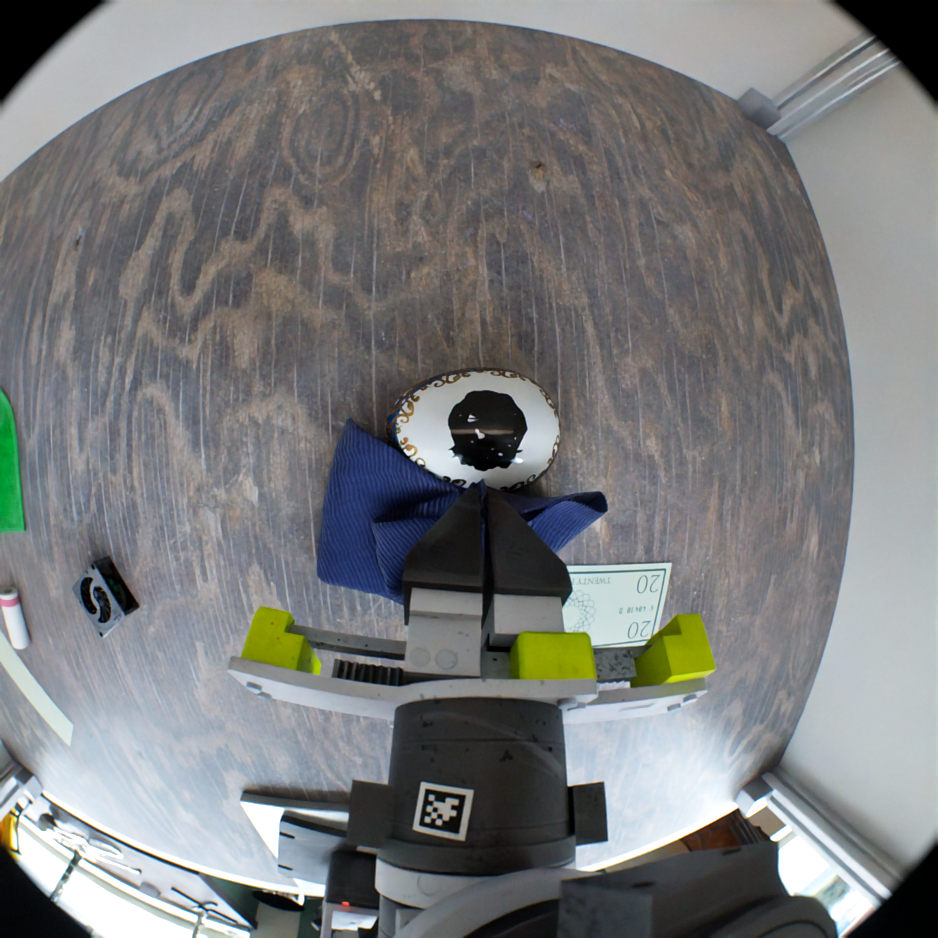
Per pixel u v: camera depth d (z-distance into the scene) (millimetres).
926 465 183
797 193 252
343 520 206
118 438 192
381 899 56
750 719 289
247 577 213
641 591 248
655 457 242
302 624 220
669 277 235
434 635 112
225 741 217
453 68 198
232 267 196
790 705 301
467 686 92
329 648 121
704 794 295
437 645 110
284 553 215
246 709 218
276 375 207
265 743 222
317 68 182
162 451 199
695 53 184
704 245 237
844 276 249
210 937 401
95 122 142
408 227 209
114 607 180
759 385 253
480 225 215
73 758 190
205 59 158
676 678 104
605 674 110
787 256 252
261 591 215
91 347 182
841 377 271
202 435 203
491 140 210
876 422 247
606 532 241
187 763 213
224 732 217
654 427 241
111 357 186
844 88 106
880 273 198
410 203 208
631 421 238
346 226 204
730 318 245
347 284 208
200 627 210
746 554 262
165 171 175
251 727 219
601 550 242
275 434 209
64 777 185
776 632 279
